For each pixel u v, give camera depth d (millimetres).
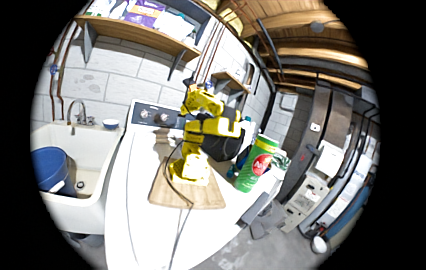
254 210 170
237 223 152
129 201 113
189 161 175
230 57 812
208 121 158
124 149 269
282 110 1512
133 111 419
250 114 1432
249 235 643
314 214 496
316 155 660
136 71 456
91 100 330
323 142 622
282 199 890
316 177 622
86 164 315
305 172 775
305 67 692
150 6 189
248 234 657
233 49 787
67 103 201
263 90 1441
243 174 239
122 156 234
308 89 927
